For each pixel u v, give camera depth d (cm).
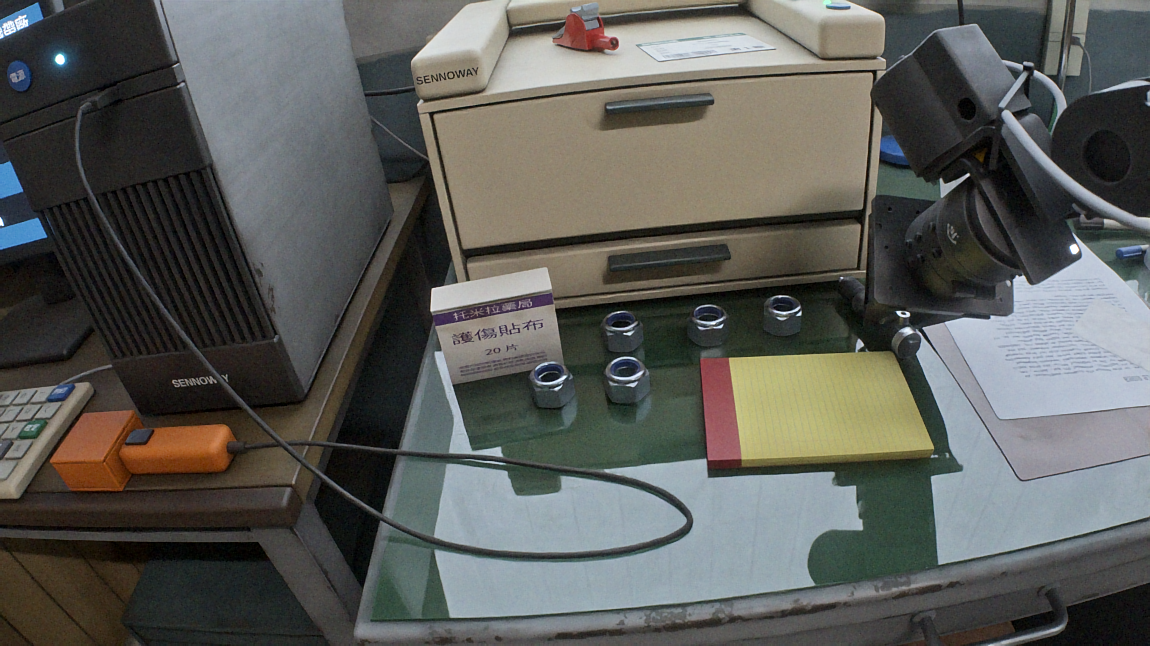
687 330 53.8
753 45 51.8
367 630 36.3
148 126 38.4
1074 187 21.9
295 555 50.7
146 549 129.4
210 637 87.3
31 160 39.1
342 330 61.8
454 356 51.5
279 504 44.4
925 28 79.9
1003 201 30.3
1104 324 47.8
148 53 35.6
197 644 88.9
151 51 35.6
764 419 44.4
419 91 47.8
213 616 87.0
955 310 39.8
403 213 82.4
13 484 46.3
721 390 47.3
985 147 31.1
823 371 47.5
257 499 44.9
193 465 46.5
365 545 100.6
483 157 50.9
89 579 110.1
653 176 51.9
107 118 37.9
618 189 52.5
